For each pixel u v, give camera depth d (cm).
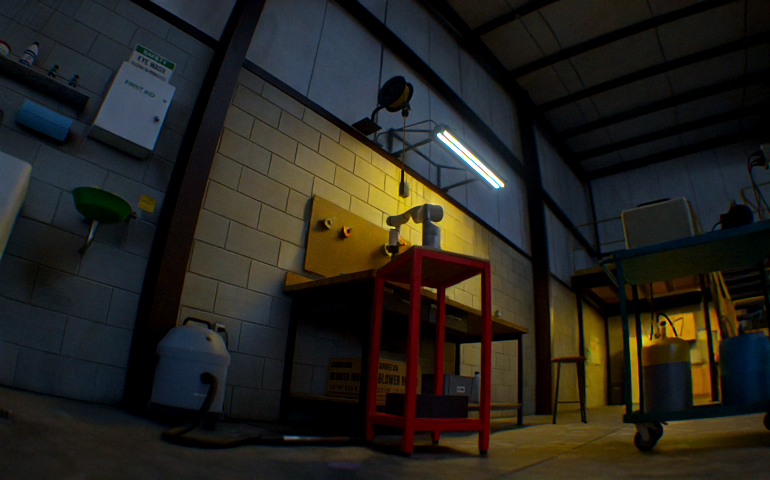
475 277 481.8
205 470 87.1
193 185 211.9
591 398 810.1
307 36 365.6
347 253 324.7
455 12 620.0
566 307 749.2
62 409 126.4
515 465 125.9
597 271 769.2
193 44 251.9
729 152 891.0
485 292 181.1
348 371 250.9
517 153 743.4
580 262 959.9
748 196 830.4
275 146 293.2
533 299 616.3
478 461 136.6
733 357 127.3
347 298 242.4
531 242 652.8
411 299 168.0
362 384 207.6
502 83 775.7
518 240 655.1
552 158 942.7
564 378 678.8
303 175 308.9
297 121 314.3
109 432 107.8
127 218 199.0
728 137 886.8
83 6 192.5
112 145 200.4
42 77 163.1
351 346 311.5
